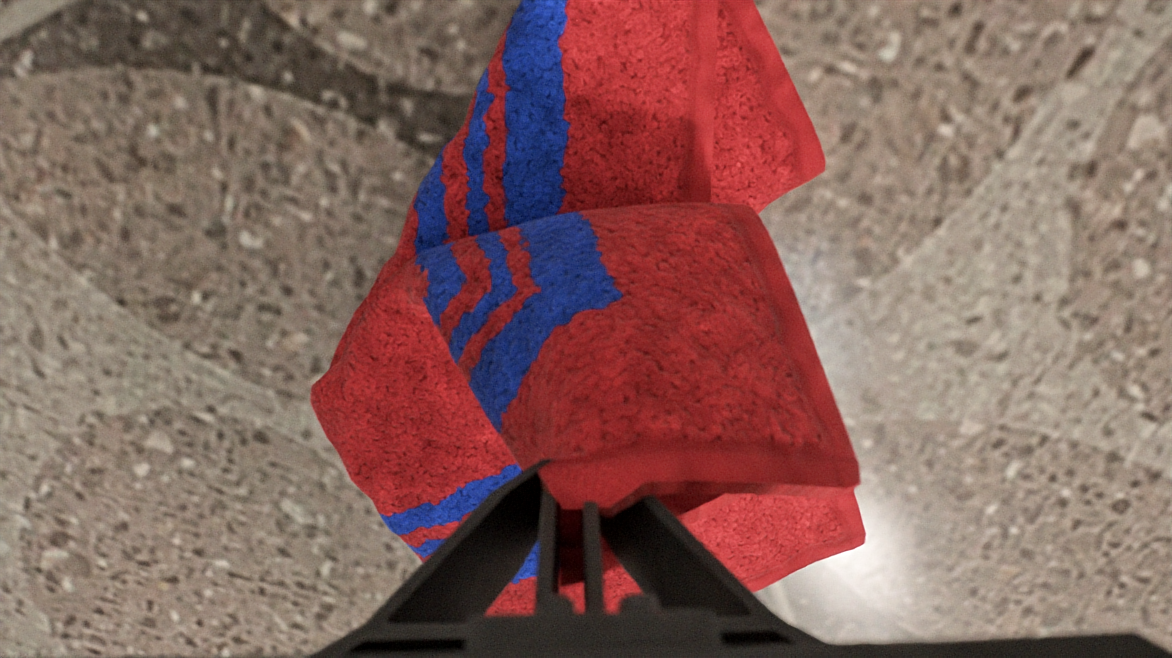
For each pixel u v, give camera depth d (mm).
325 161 218
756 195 204
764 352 137
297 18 204
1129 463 241
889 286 223
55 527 270
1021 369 231
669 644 57
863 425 240
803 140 197
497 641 57
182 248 229
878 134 208
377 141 215
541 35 177
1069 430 238
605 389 120
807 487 117
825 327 229
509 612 250
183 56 209
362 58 207
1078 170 209
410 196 220
